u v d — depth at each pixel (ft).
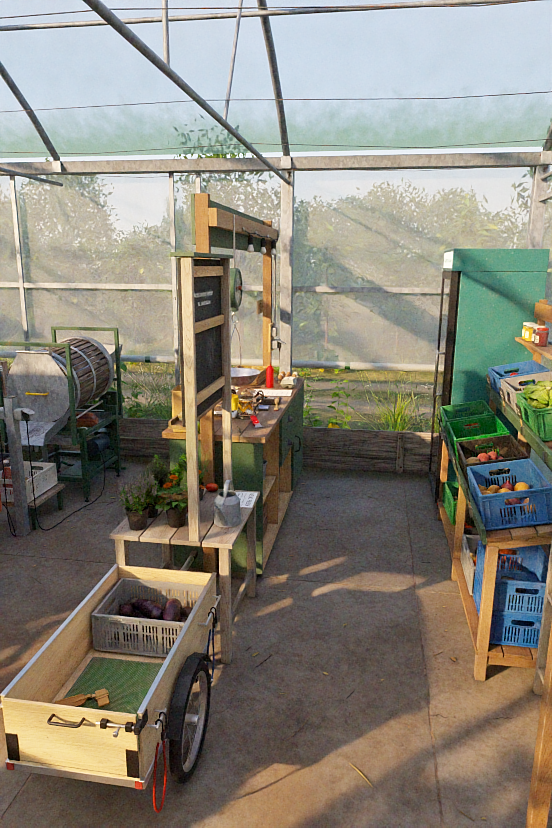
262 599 11.126
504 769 7.401
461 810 6.838
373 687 8.824
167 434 11.254
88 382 15.589
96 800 6.930
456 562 11.544
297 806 6.873
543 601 8.758
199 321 8.837
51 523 14.313
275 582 11.727
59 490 14.827
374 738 7.871
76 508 15.202
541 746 5.373
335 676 9.054
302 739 7.845
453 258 13.398
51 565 12.320
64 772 6.236
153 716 6.305
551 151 14.949
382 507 15.415
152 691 6.251
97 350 16.512
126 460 18.954
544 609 8.413
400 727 8.063
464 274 13.437
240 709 8.367
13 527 13.409
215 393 10.020
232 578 11.864
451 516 13.241
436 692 8.731
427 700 8.582
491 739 7.870
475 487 8.889
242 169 16.392
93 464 16.481
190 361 8.241
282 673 9.112
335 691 8.735
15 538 13.517
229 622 9.149
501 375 13.548
